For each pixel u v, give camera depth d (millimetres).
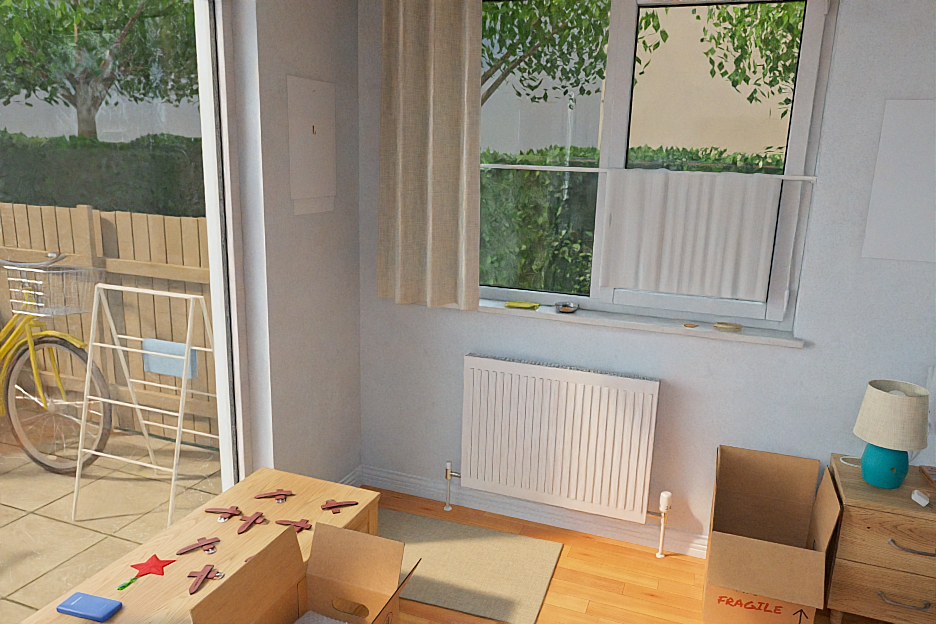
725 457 2633
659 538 2870
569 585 2617
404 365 3149
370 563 1528
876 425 2230
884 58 2264
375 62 2896
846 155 2359
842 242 2418
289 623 1530
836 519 2208
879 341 2440
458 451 3142
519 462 2933
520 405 2881
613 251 2735
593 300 2872
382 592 1509
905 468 2259
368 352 3203
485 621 2402
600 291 2832
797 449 2615
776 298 2599
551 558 2777
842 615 2349
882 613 2244
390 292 3005
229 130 2377
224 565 1894
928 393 2229
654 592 2590
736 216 2545
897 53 2248
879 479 2277
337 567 1550
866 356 2465
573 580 2648
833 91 2334
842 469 2418
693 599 2556
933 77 2228
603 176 2754
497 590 2564
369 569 1527
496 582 2612
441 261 2839
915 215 2324
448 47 2656
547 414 2841
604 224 2718
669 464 2804
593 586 2615
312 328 2822
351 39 2855
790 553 2261
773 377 2592
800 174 2485
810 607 2290
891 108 2285
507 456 2947
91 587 1783
